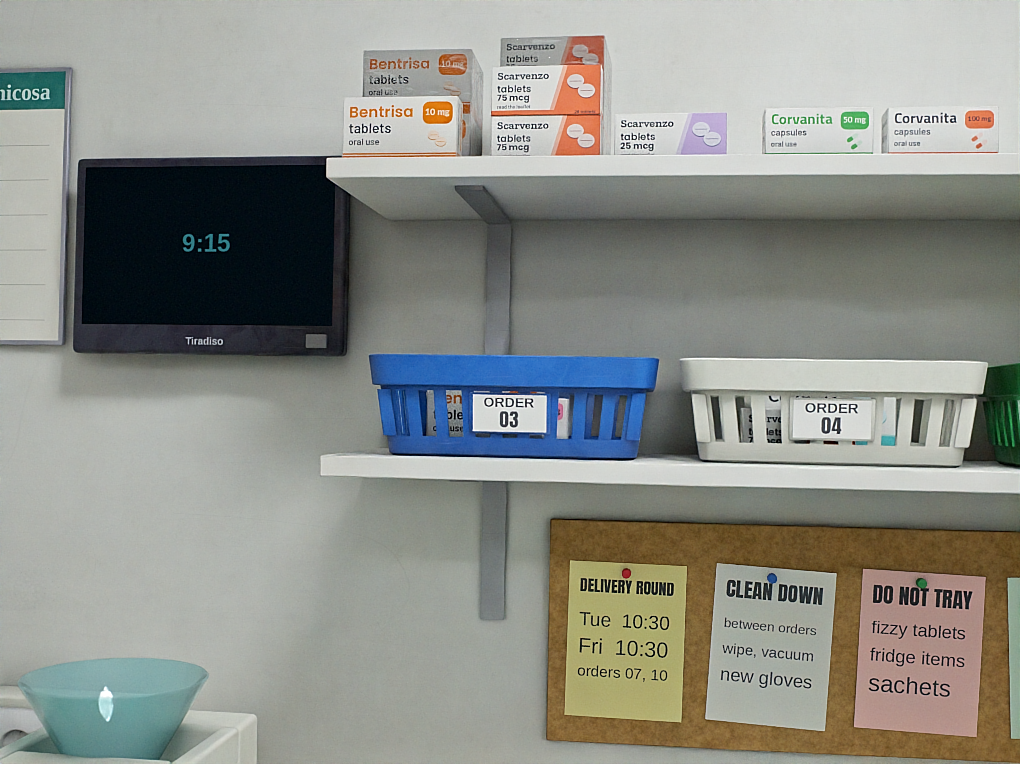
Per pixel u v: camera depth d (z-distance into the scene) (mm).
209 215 1286
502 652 1285
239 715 1128
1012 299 1225
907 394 1028
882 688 1222
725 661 1242
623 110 1279
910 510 1234
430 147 1091
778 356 1254
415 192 1130
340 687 1306
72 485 1350
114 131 1351
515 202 1175
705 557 1248
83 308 1302
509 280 1287
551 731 1265
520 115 1084
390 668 1300
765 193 1101
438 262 1302
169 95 1344
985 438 1226
